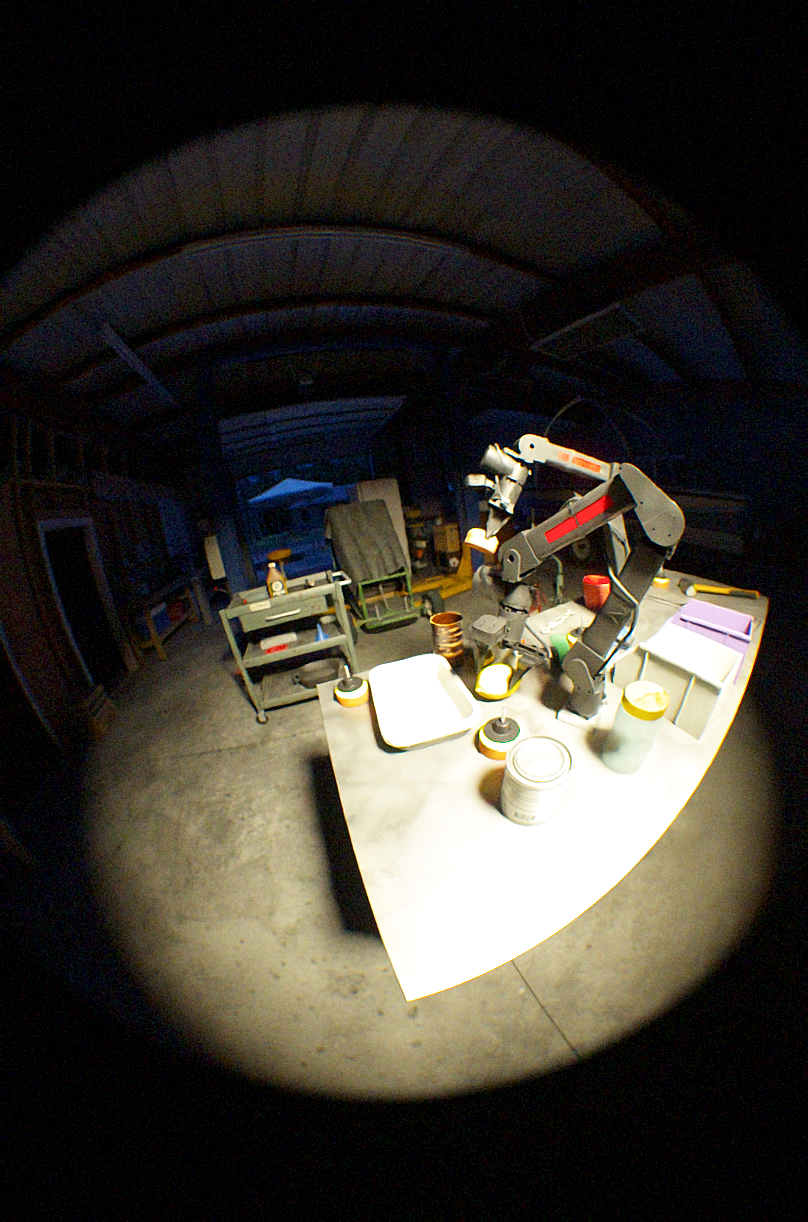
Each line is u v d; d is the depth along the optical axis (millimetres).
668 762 264
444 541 4307
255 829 1023
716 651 306
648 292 1105
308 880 783
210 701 2152
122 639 2802
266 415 4037
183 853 832
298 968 415
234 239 815
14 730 1026
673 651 415
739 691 283
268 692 1966
